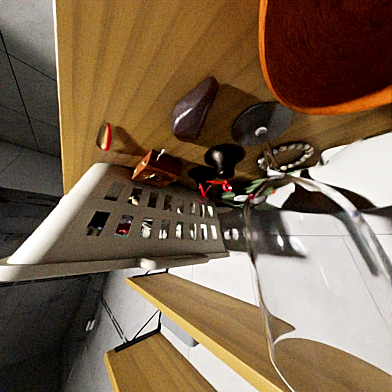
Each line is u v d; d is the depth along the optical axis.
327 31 0.069
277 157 0.188
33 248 0.121
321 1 0.061
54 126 0.979
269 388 0.151
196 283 0.481
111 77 0.100
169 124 0.140
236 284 0.387
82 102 0.119
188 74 0.096
